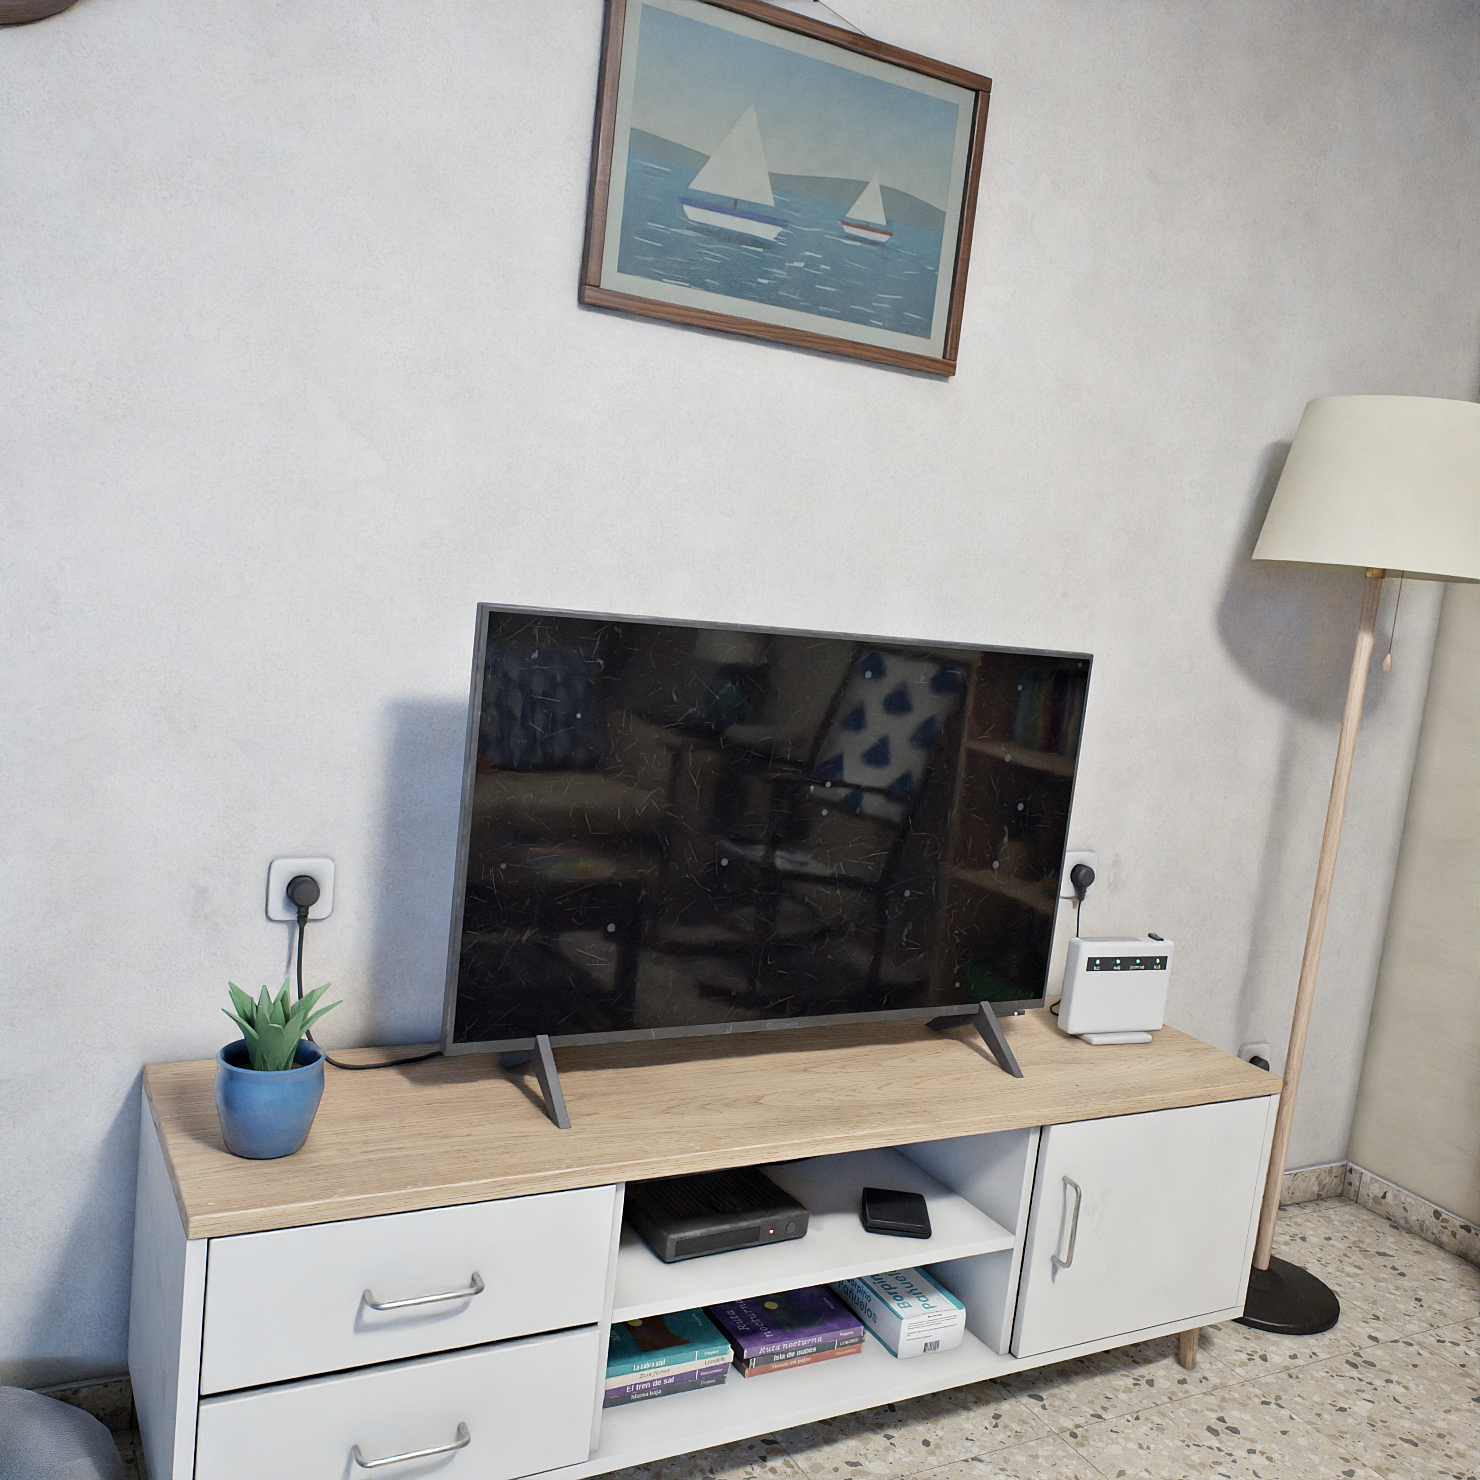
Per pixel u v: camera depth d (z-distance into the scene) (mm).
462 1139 1632
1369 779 2823
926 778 1997
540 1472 1640
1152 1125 2044
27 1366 1754
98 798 1684
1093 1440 2022
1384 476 2180
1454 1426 2160
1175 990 2651
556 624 1688
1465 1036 2767
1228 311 2430
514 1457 1615
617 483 1938
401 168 1732
